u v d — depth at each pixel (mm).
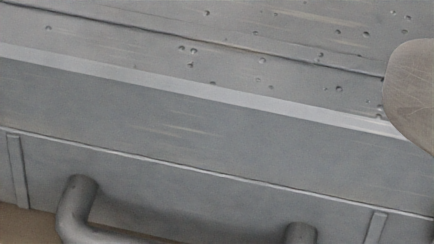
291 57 553
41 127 592
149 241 599
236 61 551
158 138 577
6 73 561
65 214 605
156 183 611
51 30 556
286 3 576
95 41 553
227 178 592
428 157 540
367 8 578
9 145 610
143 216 641
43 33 555
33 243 654
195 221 633
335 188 578
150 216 640
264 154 568
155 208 632
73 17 562
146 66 546
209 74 545
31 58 549
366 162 555
